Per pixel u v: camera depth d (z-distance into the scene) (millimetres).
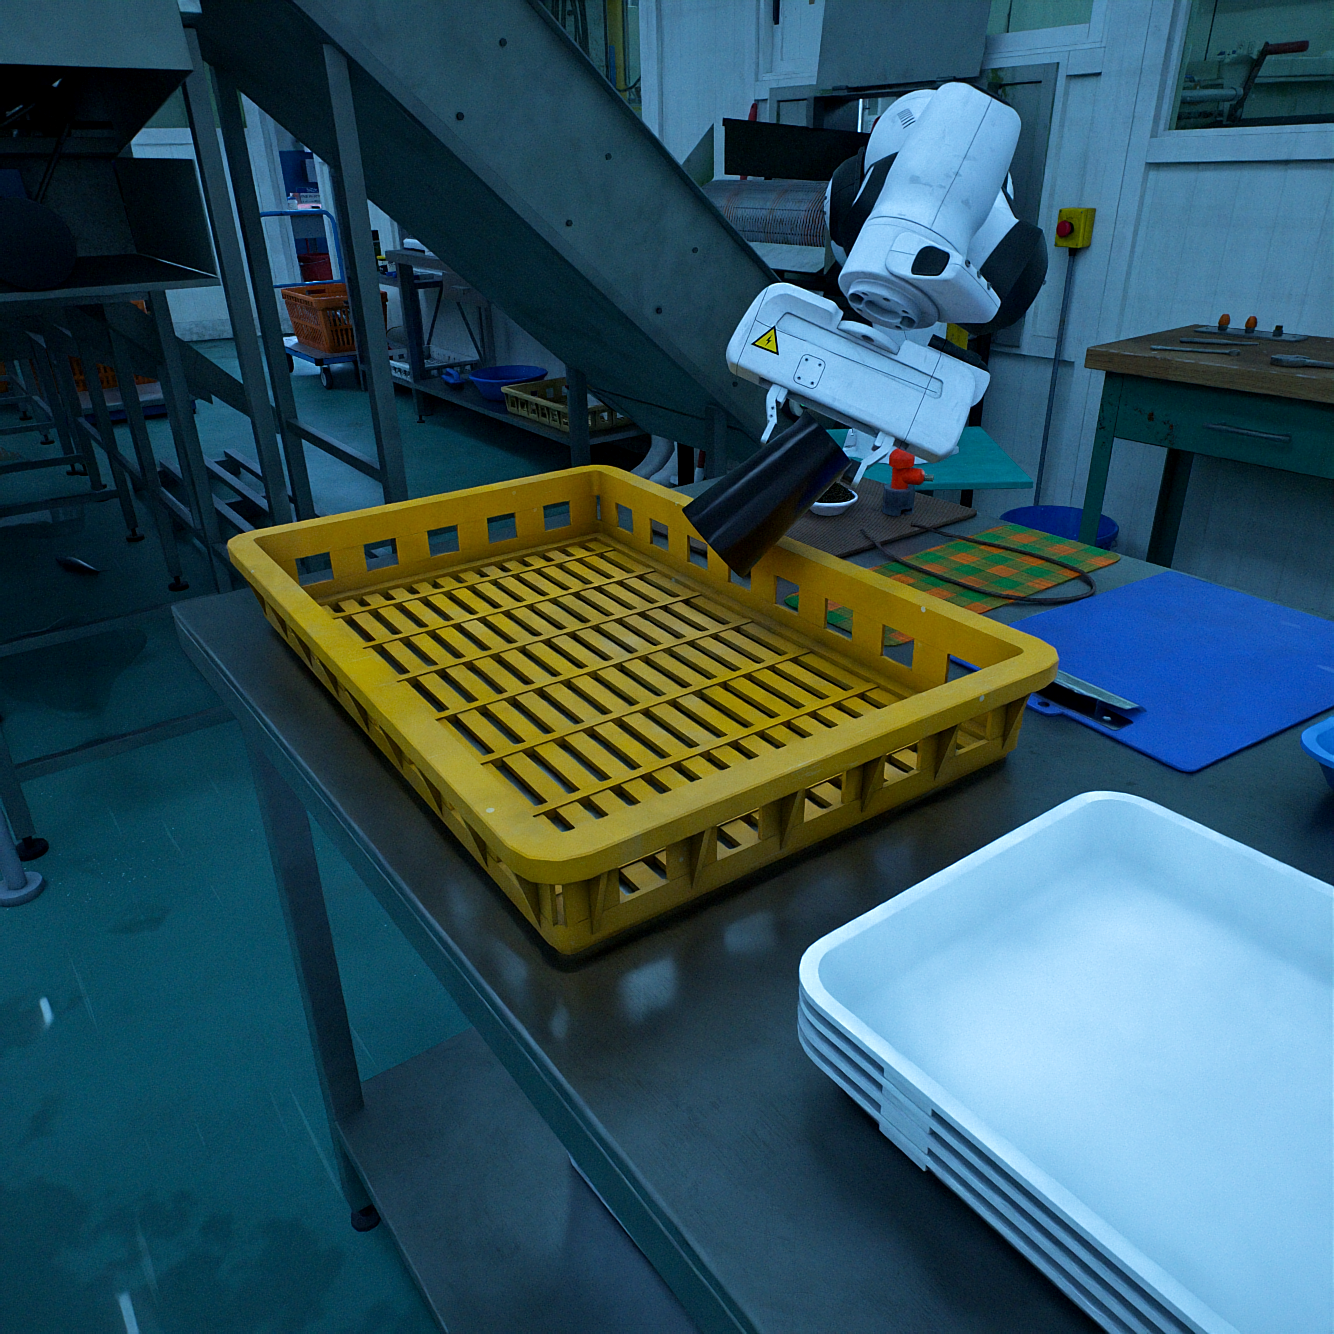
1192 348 2264
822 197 2818
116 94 2177
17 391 5479
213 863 2068
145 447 3168
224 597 1031
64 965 1823
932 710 632
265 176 7488
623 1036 512
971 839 648
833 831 654
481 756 739
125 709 2650
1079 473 2956
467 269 2772
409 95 1944
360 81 1953
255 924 1901
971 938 516
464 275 2849
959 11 2837
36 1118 1540
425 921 600
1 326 3805
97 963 1825
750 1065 495
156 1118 1531
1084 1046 460
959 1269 406
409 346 5158
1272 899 514
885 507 1190
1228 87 2889
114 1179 1445
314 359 5923
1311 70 3165
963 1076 446
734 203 3054
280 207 7646
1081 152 2733
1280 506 2573
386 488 2216
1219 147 2452
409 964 1796
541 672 854
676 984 543
